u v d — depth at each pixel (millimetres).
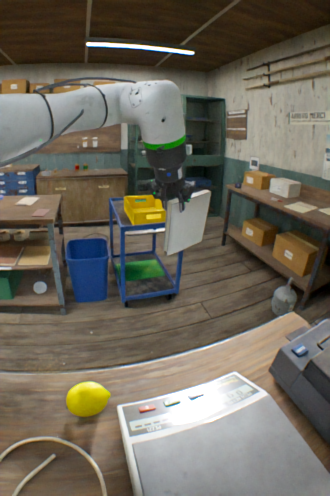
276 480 120
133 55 3169
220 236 3014
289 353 339
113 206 1942
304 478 111
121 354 1243
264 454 160
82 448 240
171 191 585
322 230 1343
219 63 3339
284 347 359
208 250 2652
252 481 128
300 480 110
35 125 367
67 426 283
